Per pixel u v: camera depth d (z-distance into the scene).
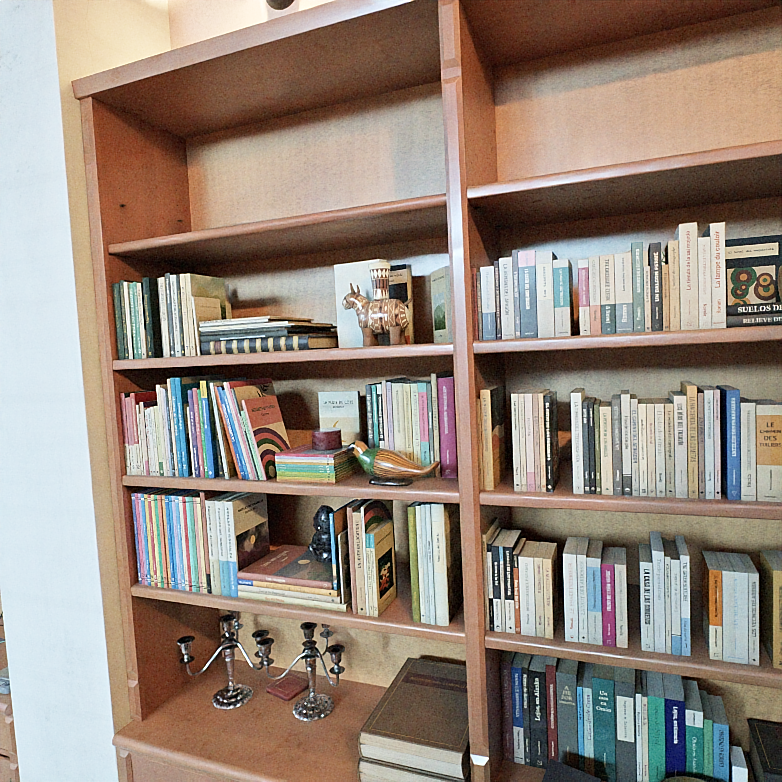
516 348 1.231
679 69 1.410
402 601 1.510
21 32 1.603
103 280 1.637
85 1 1.651
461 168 1.236
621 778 1.383
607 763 1.394
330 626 1.903
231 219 1.920
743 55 1.359
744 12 1.348
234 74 1.532
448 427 1.438
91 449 1.642
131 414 1.673
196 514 1.614
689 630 1.178
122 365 1.642
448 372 1.543
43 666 1.777
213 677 1.947
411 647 1.800
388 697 1.543
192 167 1.961
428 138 1.654
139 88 1.582
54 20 1.558
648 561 1.202
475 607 1.299
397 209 1.326
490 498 1.277
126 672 1.730
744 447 1.114
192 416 1.592
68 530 1.687
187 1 1.927
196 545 1.624
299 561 1.639
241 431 1.536
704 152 1.075
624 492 1.202
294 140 1.811
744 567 1.157
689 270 1.124
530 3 1.276
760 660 1.151
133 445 1.680
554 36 1.419
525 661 1.476
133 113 1.739
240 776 1.494
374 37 1.385
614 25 1.381
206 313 1.603
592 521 1.570
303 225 1.425
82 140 1.634
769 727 1.416
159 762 1.628
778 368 1.383
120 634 1.720
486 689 1.315
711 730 1.302
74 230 1.605
